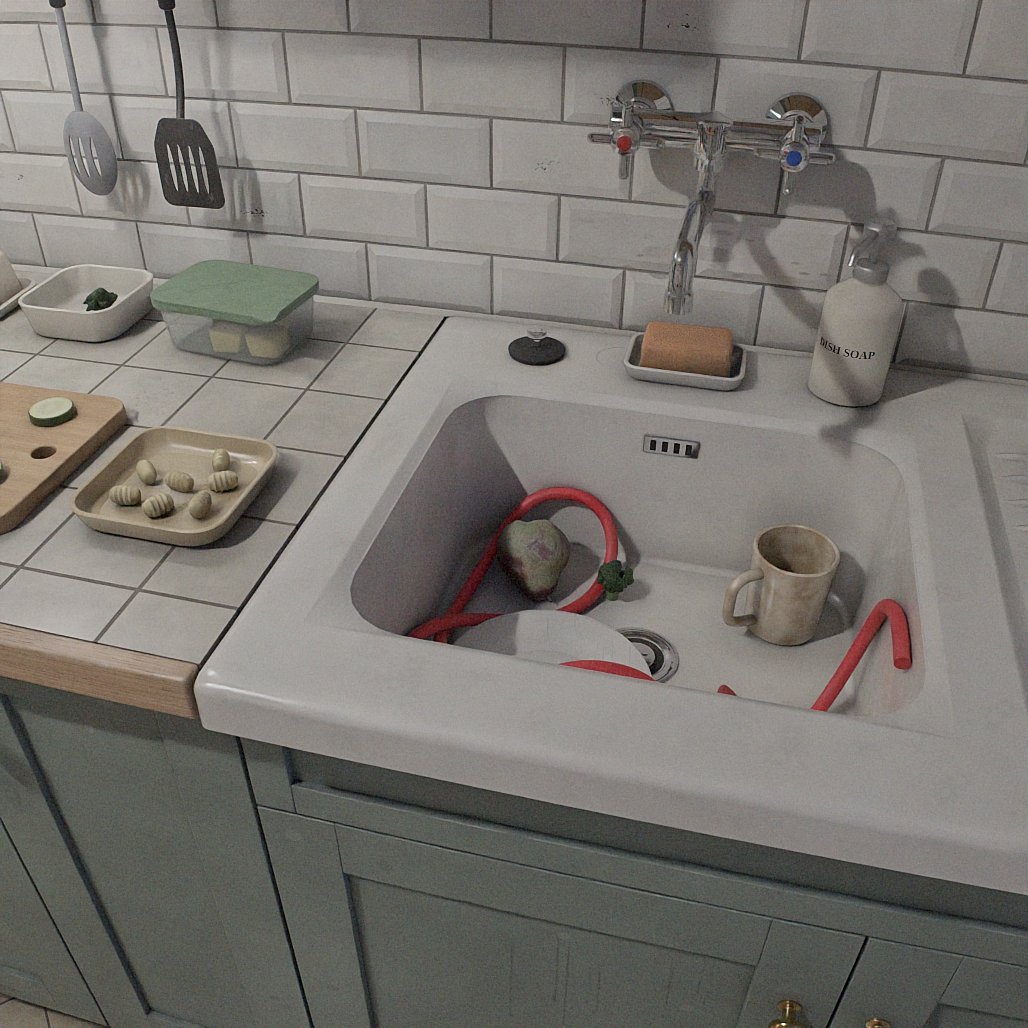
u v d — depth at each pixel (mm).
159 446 906
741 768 621
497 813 760
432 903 860
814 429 958
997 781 613
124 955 1090
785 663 956
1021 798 602
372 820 793
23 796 916
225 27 1022
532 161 1027
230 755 789
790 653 967
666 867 737
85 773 877
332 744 673
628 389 1009
